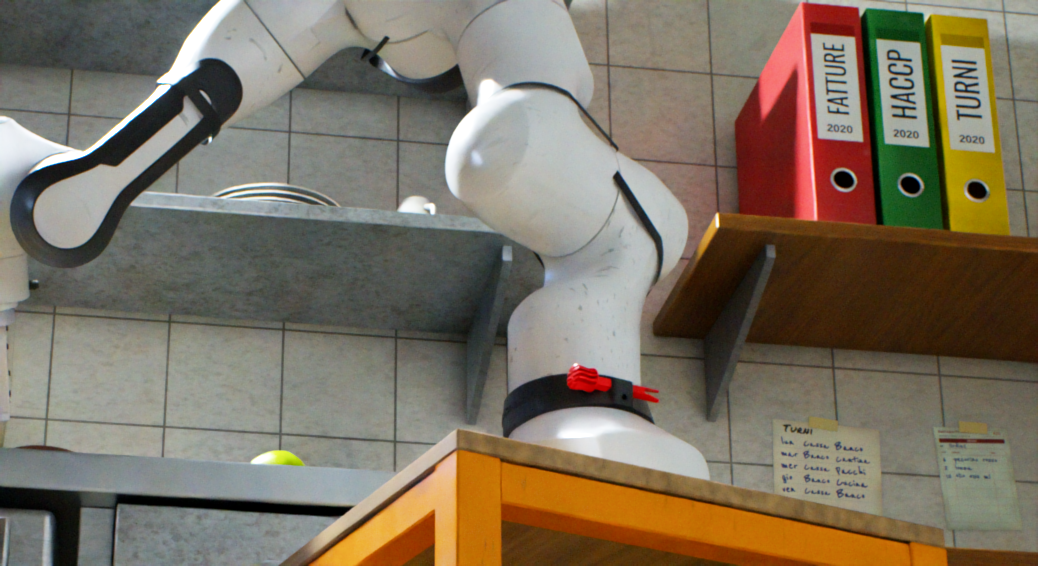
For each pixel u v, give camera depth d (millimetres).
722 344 2656
